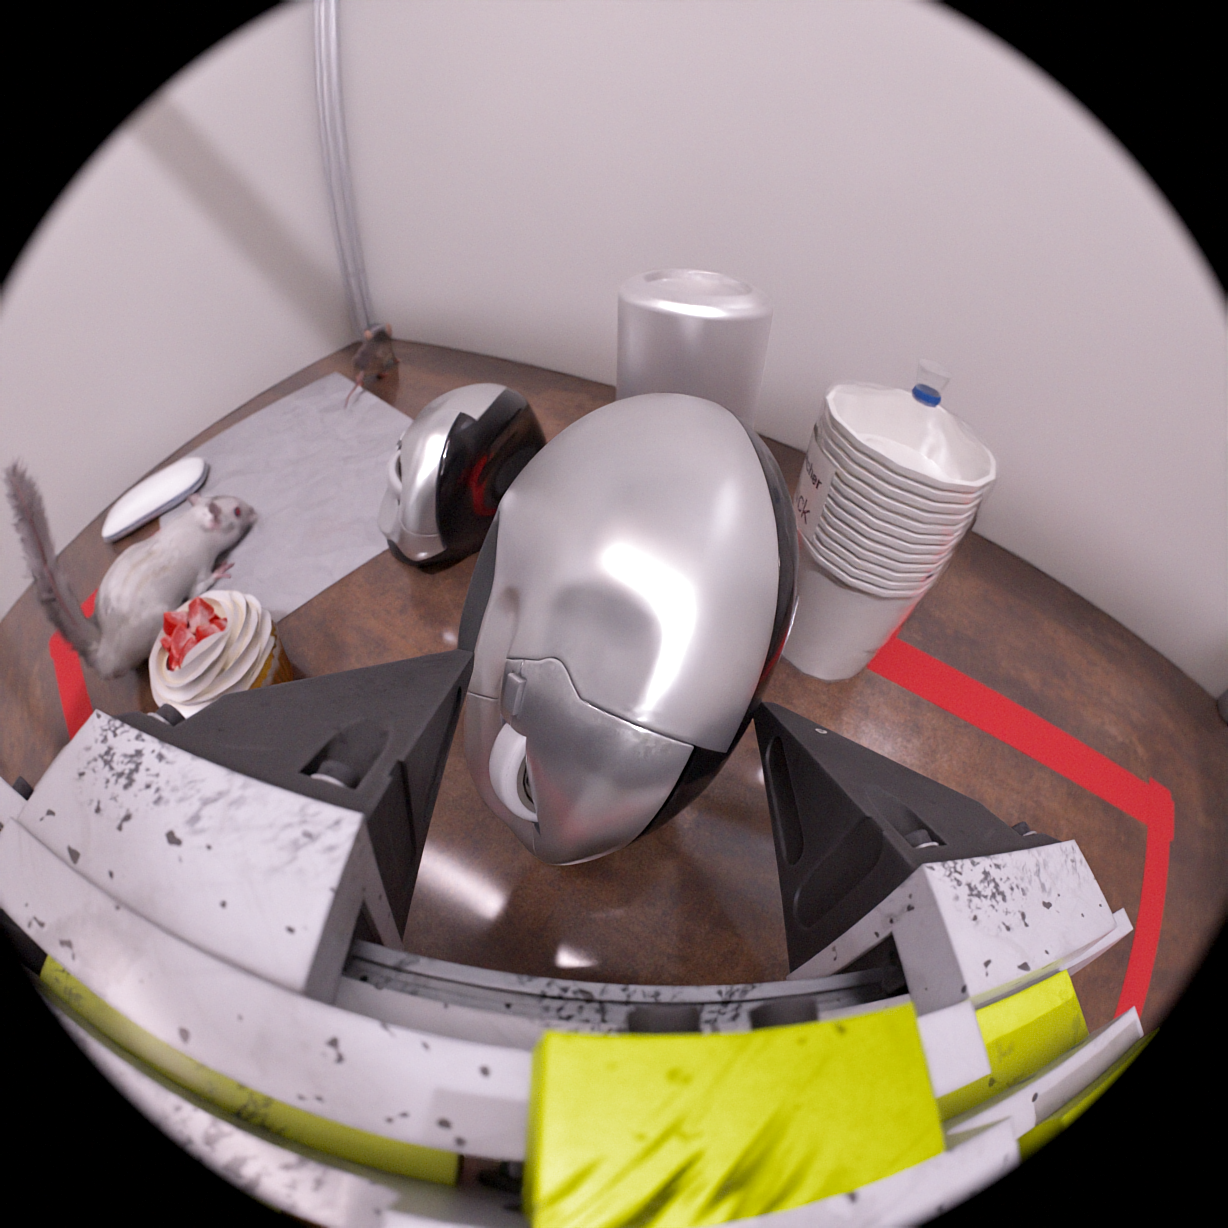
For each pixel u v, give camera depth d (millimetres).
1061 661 208
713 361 180
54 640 206
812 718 194
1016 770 172
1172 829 132
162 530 206
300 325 411
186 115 157
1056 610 233
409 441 205
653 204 251
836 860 72
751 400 204
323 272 397
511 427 230
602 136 227
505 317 380
